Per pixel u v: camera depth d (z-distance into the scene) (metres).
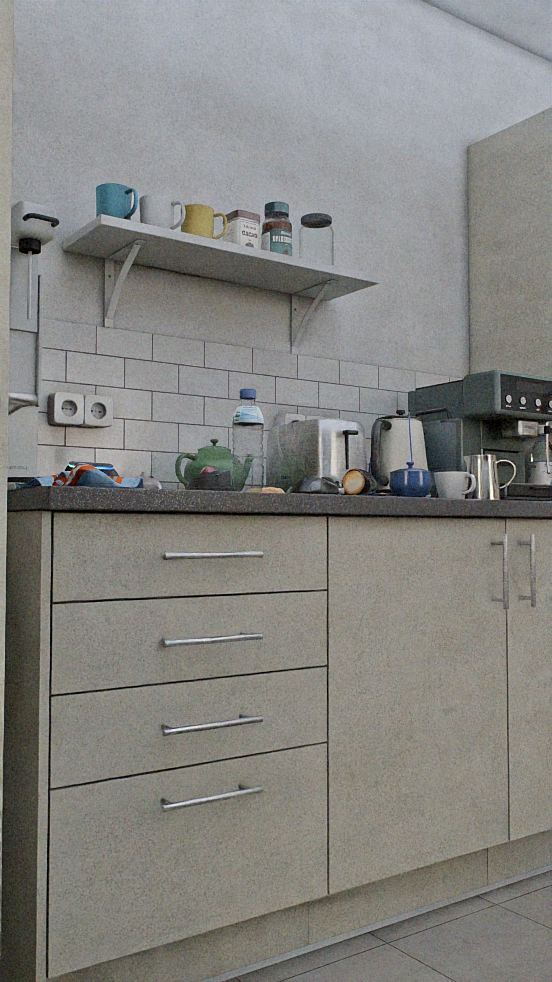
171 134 2.257
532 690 2.076
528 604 2.079
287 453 2.122
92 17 2.144
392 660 1.829
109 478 1.480
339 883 1.728
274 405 2.401
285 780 1.664
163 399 2.208
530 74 3.091
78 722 1.435
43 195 2.056
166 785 1.522
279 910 1.723
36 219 1.759
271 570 1.664
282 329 2.435
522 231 2.694
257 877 1.620
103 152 2.147
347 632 1.763
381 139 2.674
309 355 2.485
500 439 2.399
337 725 1.740
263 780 1.636
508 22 2.913
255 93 2.413
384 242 2.665
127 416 2.150
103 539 1.472
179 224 2.048
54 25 2.087
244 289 2.368
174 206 2.255
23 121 2.035
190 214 2.097
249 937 1.682
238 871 1.598
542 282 2.627
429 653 1.890
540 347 2.627
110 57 2.167
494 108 2.975
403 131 2.728
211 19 2.340
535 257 2.651
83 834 1.433
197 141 2.301
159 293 2.220
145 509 1.486
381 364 2.639
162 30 2.254
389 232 2.678
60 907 1.407
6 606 1.542
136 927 1.480
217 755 1.582
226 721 1.546
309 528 1.719
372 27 2.670
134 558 1.503
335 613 1.748
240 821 1.604
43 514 1.415
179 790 1.536
